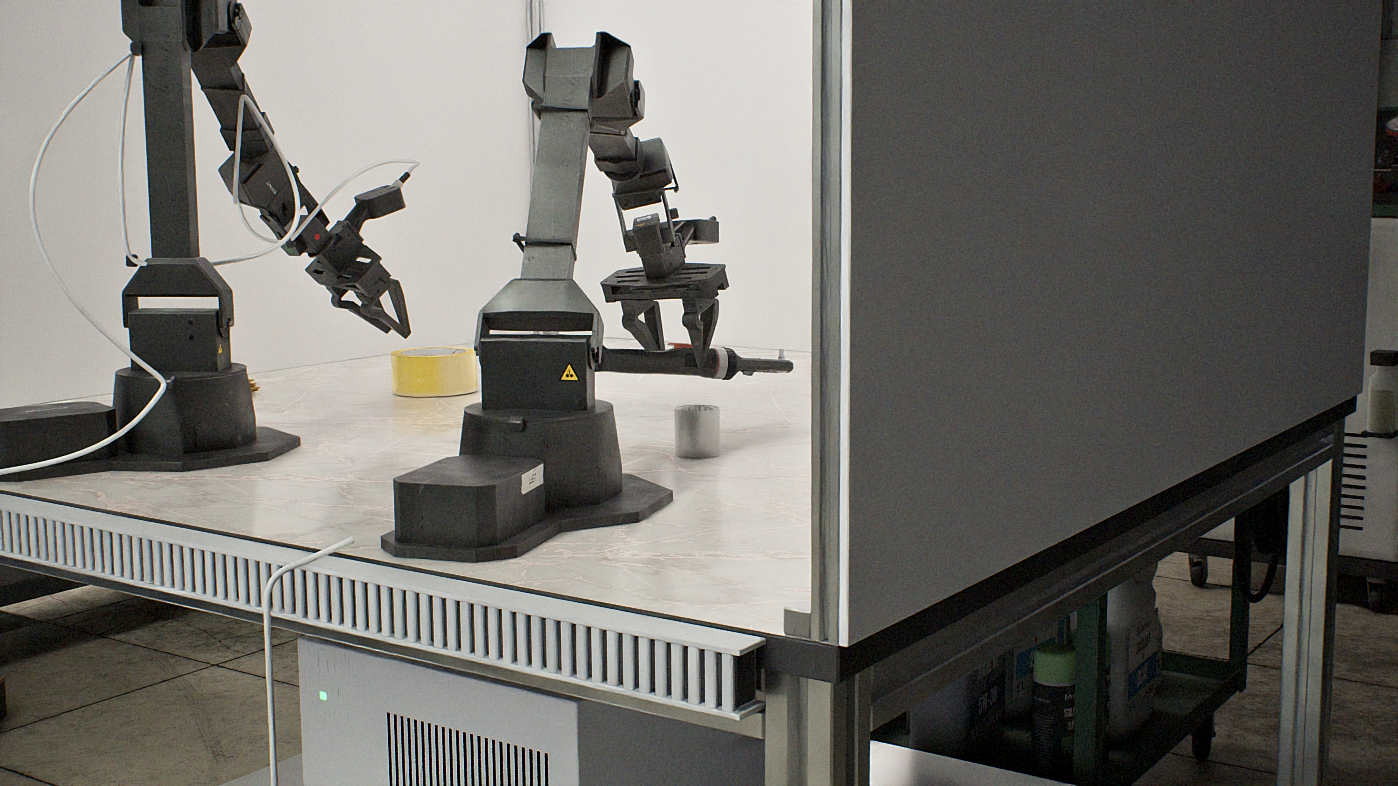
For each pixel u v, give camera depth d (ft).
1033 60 3.720
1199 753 9.491
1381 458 12.378
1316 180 5.735
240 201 6.074
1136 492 4.485
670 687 3.360
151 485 4.834
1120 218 4.234
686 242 6.220
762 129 7.943
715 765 6.046
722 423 5.877
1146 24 4.281
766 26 7.861
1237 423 5.193
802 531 4.198
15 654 11.809
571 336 4.467
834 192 3.107
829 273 3.151
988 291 3.617
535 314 4.475
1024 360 3.805
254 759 9.730
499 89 8.470
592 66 4.831
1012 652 8.933
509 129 8.555
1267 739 9.959
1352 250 6.221
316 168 7.506
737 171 8.052
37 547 4.556
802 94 7.795
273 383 6.974
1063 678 7.948
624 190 5.815
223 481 4.886
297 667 11.470
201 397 5.177
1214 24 4.722
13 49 6.238
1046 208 3.842
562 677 3.505
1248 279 5.174
